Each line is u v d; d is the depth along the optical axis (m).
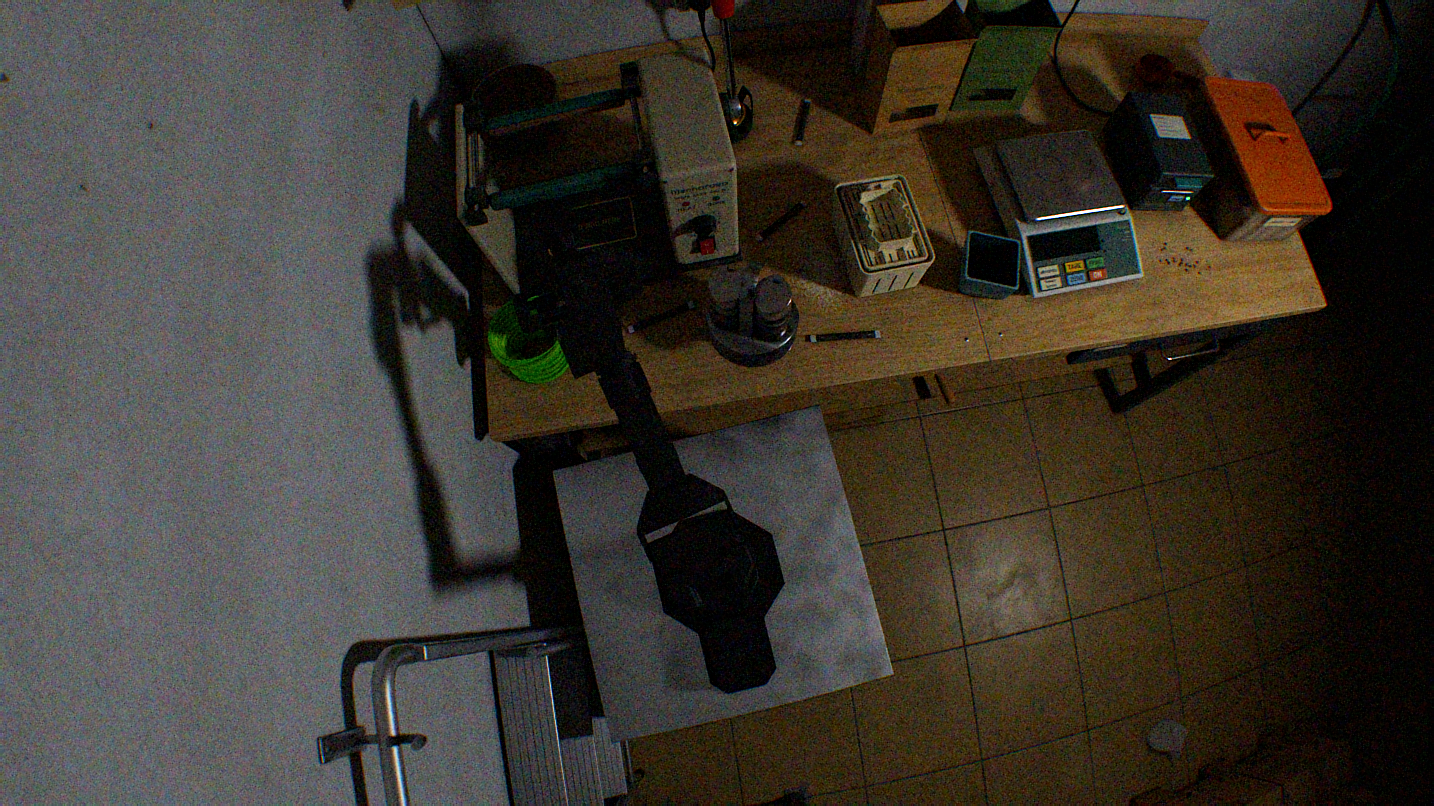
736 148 1.192
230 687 0.425
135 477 0.374
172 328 0.432
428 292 0.977
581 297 0.687
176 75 0.435
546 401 1.083
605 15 1.119
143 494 0.380
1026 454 1.895
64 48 0.304
